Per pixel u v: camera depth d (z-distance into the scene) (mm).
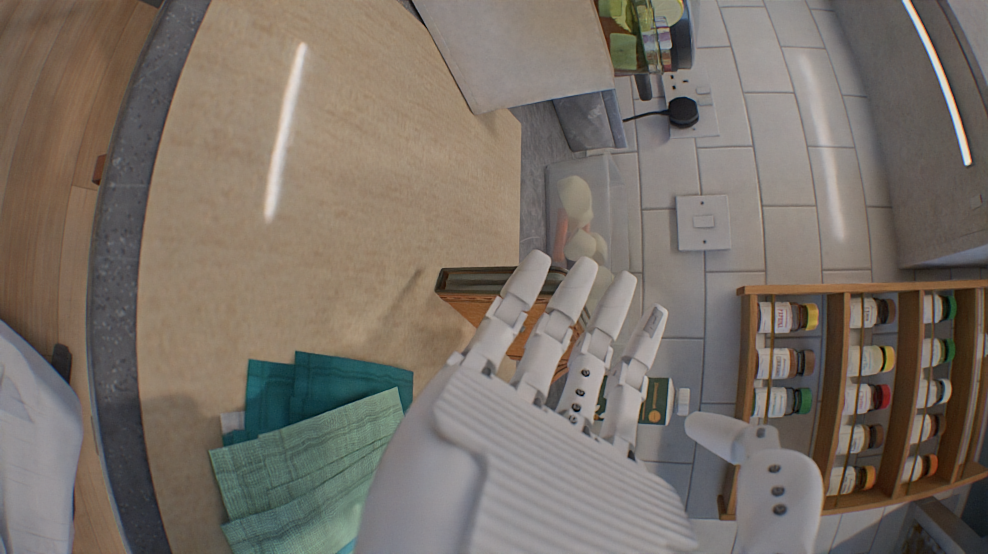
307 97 144
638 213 595
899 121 326
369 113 181
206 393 104
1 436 140
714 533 476
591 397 136
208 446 101
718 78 544
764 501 68
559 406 134
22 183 326
